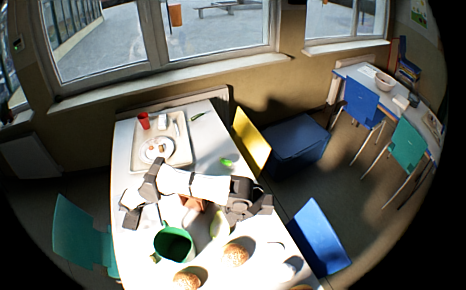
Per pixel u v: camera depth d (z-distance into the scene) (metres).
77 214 0.714
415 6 1.427
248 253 0.563
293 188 1.513
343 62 1.927
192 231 0.660
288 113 2.174
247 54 1.677
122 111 1.425
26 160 1.251
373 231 0.915
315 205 0.619
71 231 0.593
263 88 1.854
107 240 0.781
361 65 1.800
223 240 0.621
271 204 0.454
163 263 0.531
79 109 1.358
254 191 0.491
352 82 1.403
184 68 1.536
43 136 1.328
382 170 1.419
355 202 1.242
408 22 1.767
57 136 1.388
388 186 1.234
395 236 0.674
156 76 1.457
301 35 1.677
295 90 2.018
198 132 1.155
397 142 1.013
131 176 0.897
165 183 0.444
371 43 1.999
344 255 0.398
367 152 1.669
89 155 1.608
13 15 0.721
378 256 0.609
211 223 0.658
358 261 0.721
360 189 1.335
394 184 1.217
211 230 0.632
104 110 1.444
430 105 1.593
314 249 0.555
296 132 1.658
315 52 1.689
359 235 0.954
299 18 1.576
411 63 1.855
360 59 2.017
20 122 1.040
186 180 0.451
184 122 1.214
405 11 1.740
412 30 1.733
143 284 0.431
